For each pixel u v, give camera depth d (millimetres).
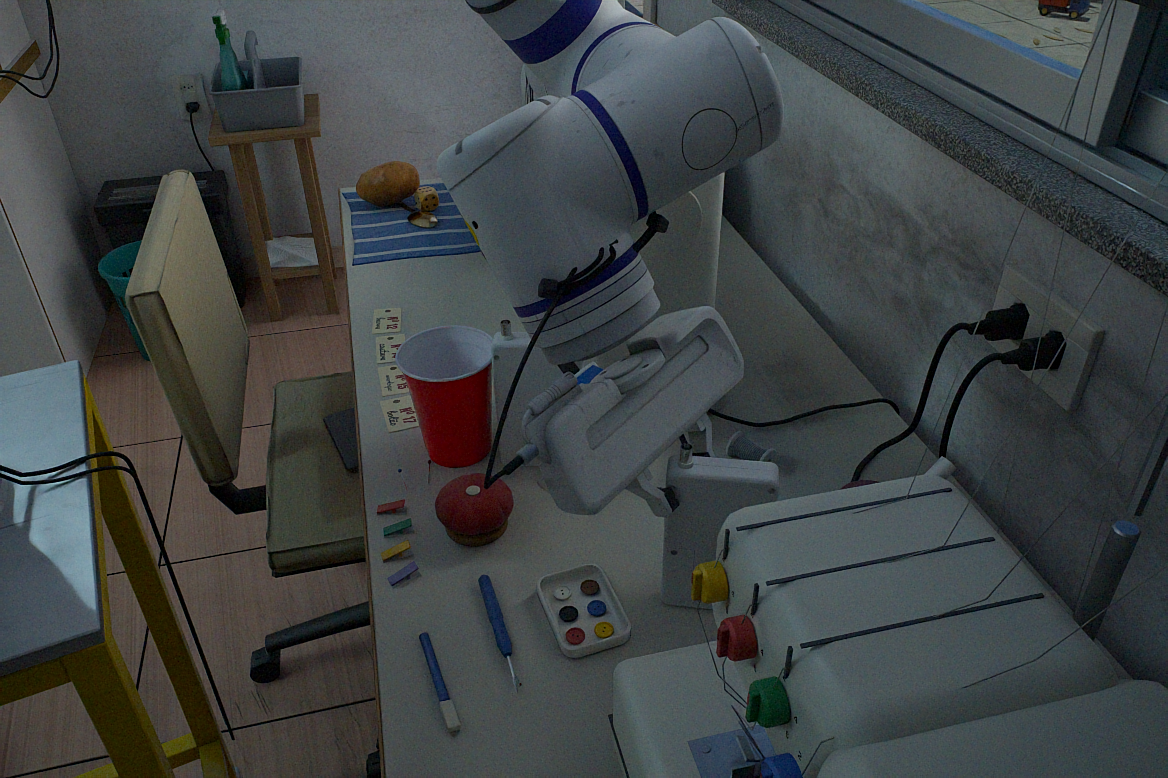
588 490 654
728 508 720
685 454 707
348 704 1618
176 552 1923
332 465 1394
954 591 437
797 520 478
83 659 705
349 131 2730
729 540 480
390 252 1340
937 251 956
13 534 781
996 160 829
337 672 1671
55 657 694
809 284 1255
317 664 1686
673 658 630
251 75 2537
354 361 1109
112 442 2227
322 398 1537
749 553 467
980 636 416
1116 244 708
